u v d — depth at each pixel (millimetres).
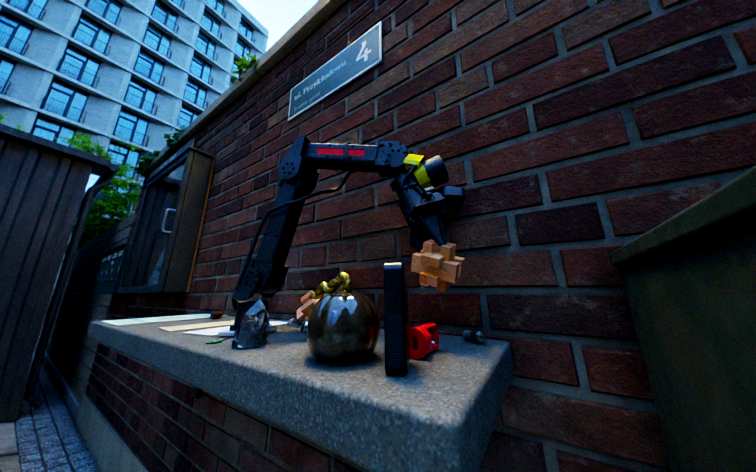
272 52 1209
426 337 307
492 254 476
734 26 357
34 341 2025
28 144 2156
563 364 382
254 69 1298
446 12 678
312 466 603
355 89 832
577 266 397
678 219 178
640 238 247
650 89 396
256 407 273
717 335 171
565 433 365
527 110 499
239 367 308
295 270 813
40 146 2203
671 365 250
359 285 641
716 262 160
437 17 691
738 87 341
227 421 833
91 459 1479
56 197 2239
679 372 235
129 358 1535
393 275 269
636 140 395
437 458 161
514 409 404
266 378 274
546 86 485
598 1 468
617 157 400
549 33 504
